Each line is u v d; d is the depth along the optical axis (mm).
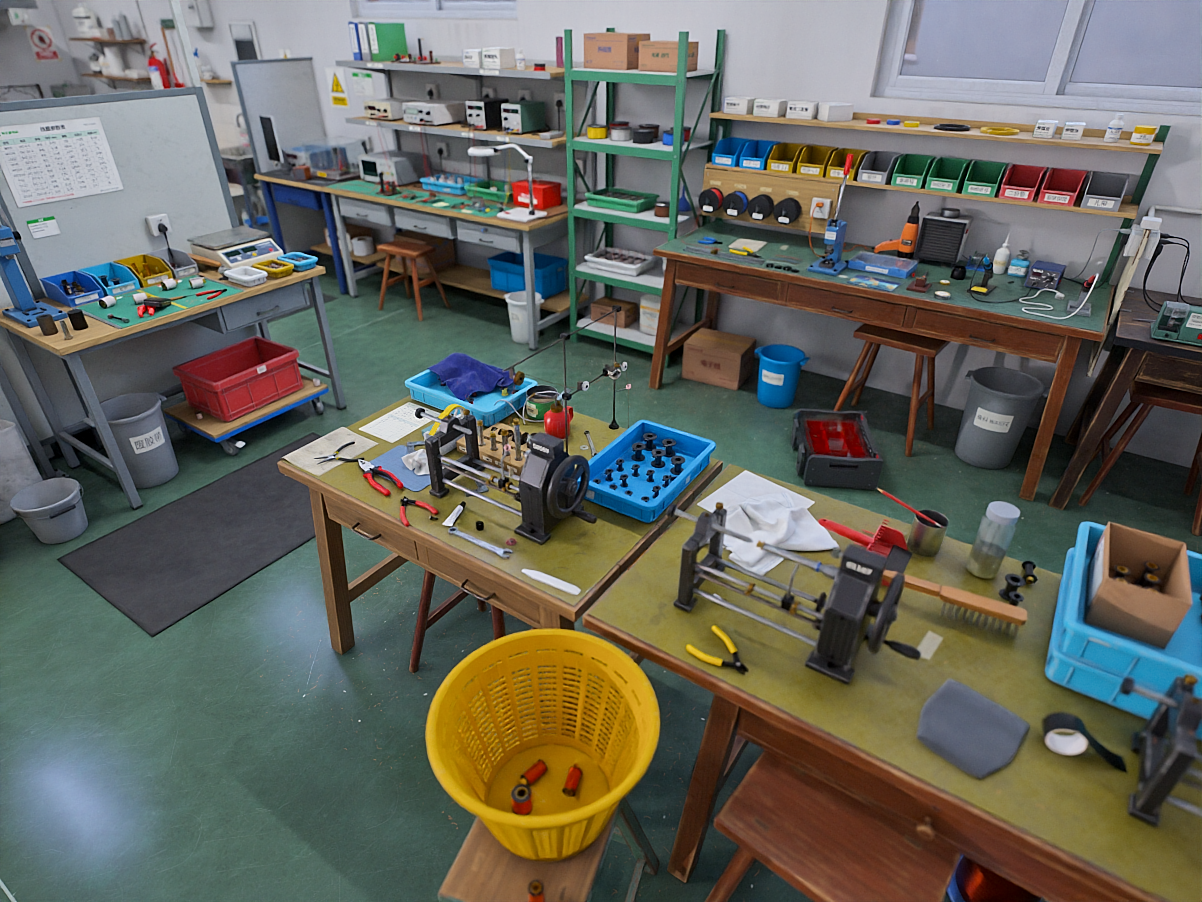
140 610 2518
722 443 3493
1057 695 1323
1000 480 3220
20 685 2246
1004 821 1120
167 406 3815
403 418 2213
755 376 4127
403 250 4744
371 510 1815
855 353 3977
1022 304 2923
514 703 1482
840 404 3529
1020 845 1110
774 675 1363
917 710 1295
